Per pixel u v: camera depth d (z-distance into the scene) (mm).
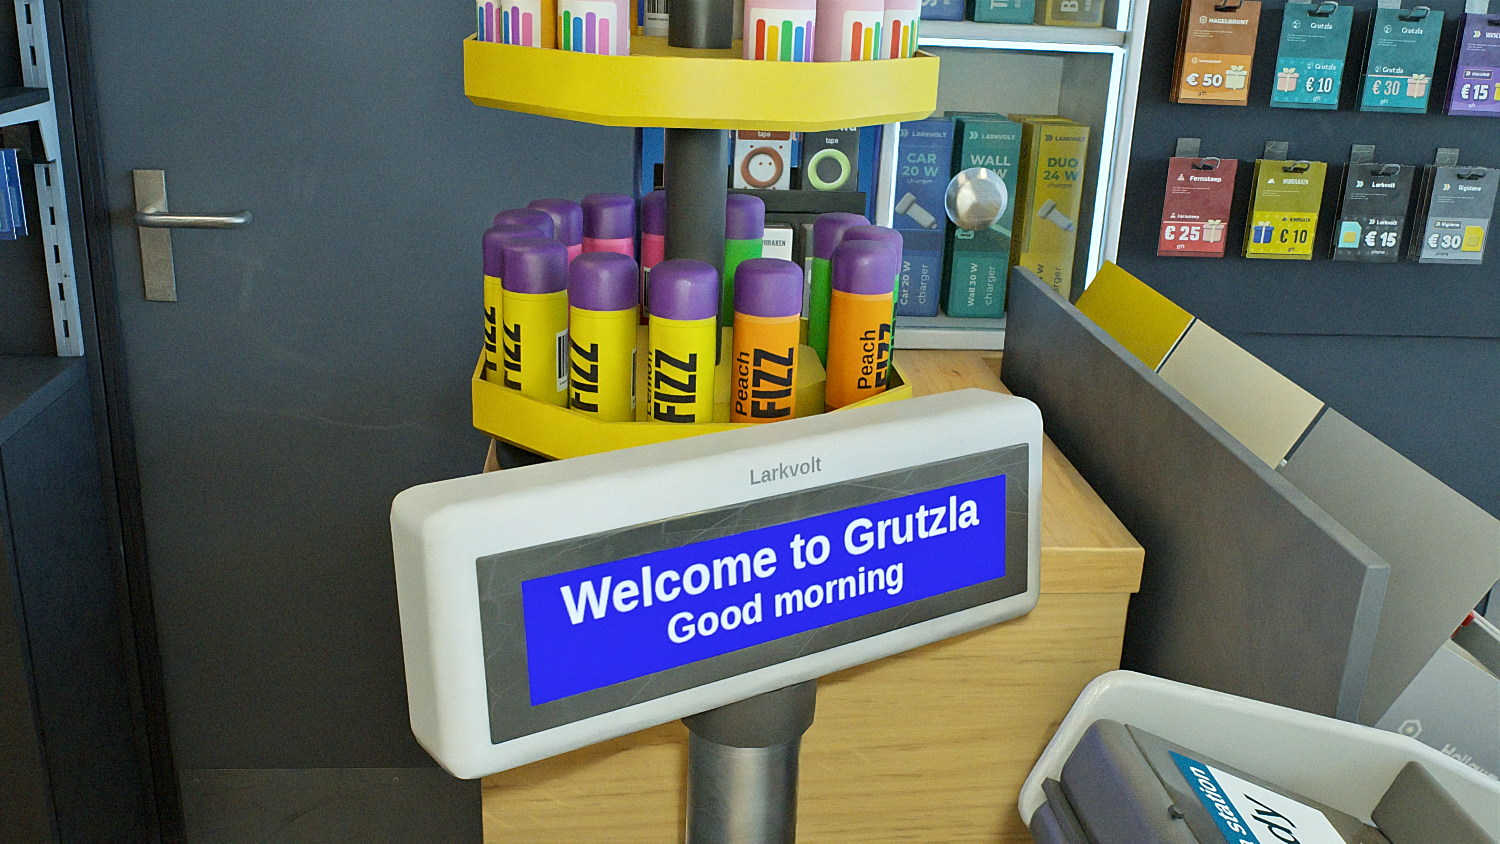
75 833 1787
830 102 481
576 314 513
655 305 503
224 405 1875
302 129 1761
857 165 724
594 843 562
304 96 1748
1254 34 1735
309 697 2036
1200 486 510
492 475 391
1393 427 2025
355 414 1896
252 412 1882
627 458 405
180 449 1890
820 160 720
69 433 1762
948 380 737
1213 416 585
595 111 474
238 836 2105
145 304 1819
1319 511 433
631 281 510
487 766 375
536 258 524
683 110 473
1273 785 376
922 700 553
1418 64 1766
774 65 471
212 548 1943
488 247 549
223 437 1890
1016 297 750
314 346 1858
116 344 1818
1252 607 466
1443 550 430
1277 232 1826
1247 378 576
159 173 1758
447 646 364
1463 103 1788
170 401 1866
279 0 1706
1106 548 536
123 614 1946
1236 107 1824
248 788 2078
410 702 391
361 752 2075
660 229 642
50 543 1705
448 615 362
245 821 2097
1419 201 1861
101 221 1763
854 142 720
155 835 2072
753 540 409
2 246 1759
